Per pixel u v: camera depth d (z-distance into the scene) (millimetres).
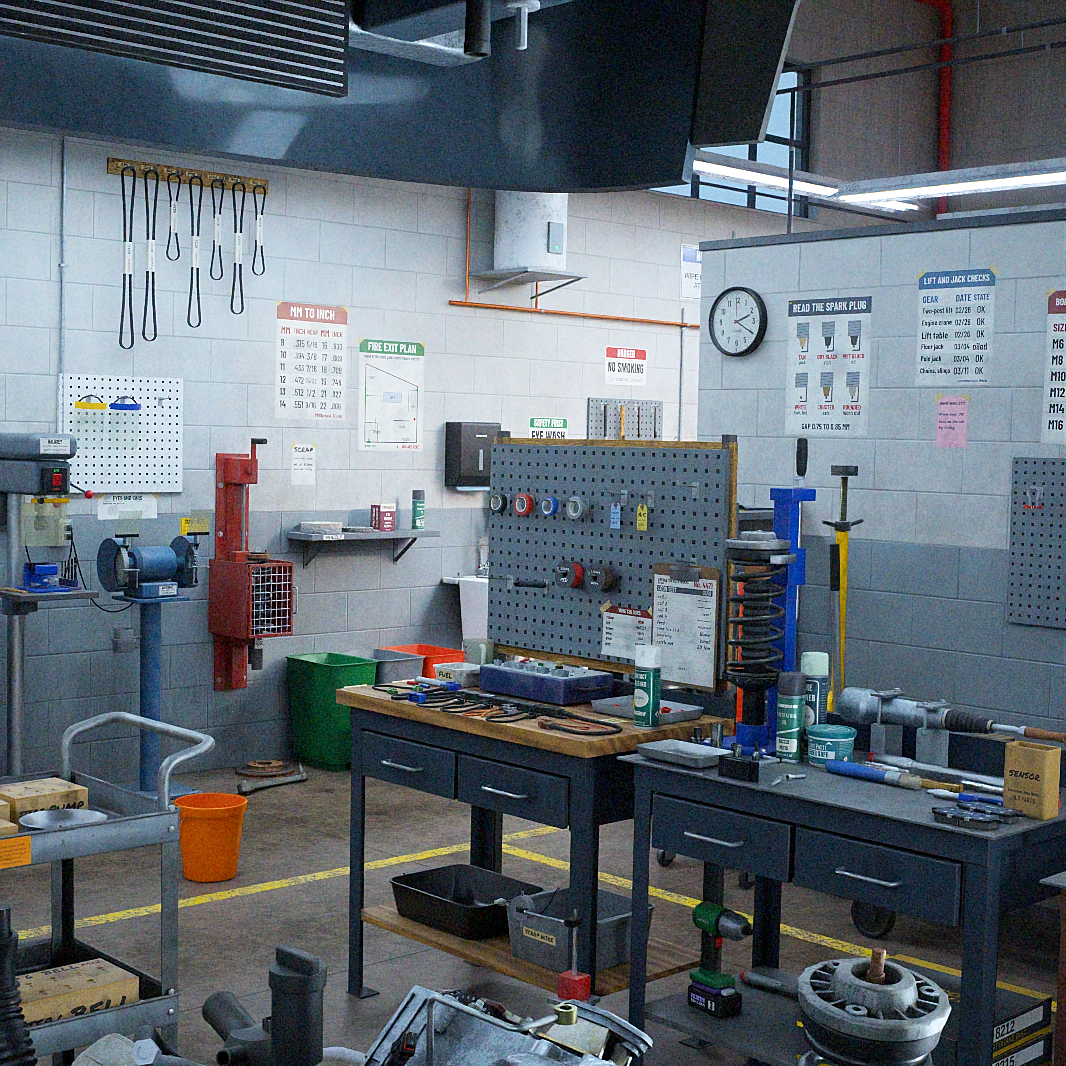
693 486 4309
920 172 11418
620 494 4498
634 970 3840
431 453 8538
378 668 7864
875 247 6522
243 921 5335
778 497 3981
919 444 6396
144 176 7248
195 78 2069
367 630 8318
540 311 8956
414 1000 1618
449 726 4259
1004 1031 3386
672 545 4387
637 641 4488
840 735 3714
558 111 2338
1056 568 5955
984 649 6206
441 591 8639
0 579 6950
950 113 11400
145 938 5126
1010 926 5446
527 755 4087
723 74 2208
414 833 6584
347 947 5090
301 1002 1495
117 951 4989
